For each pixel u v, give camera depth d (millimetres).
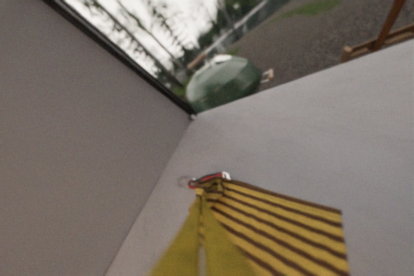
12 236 171
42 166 200
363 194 113
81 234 224
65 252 206
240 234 135
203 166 276
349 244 100
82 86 254
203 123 429
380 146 126
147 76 352
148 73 357
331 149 151
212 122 393
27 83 200
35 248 184
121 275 216
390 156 118
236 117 327
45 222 195
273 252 118
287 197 144
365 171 121
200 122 451
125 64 327
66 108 231
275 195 153
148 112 367
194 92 550
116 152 286
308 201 131
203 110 592
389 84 159
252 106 316
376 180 113
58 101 224
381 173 114
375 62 191
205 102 542
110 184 269
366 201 109
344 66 222
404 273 81
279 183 160
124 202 285
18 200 179
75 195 225
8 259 167
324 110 189
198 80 520
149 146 354
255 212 152
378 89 163
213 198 155
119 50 304
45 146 205
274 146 201
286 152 182
